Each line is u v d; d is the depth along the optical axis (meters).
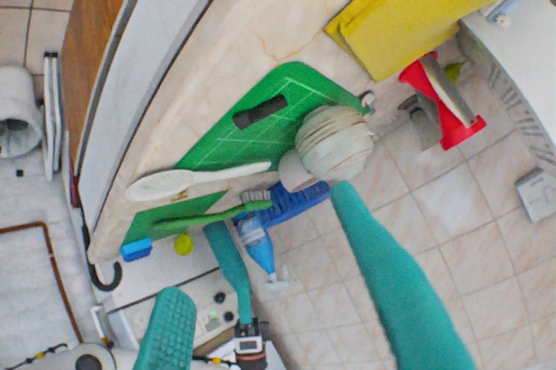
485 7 0.184
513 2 0.162
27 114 0.735
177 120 0.222
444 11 0.190
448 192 0.535
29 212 0.817
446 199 0.539
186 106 0.210
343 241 0.734
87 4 0.491
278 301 0.931
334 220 0.746
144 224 0.456
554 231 0.367
